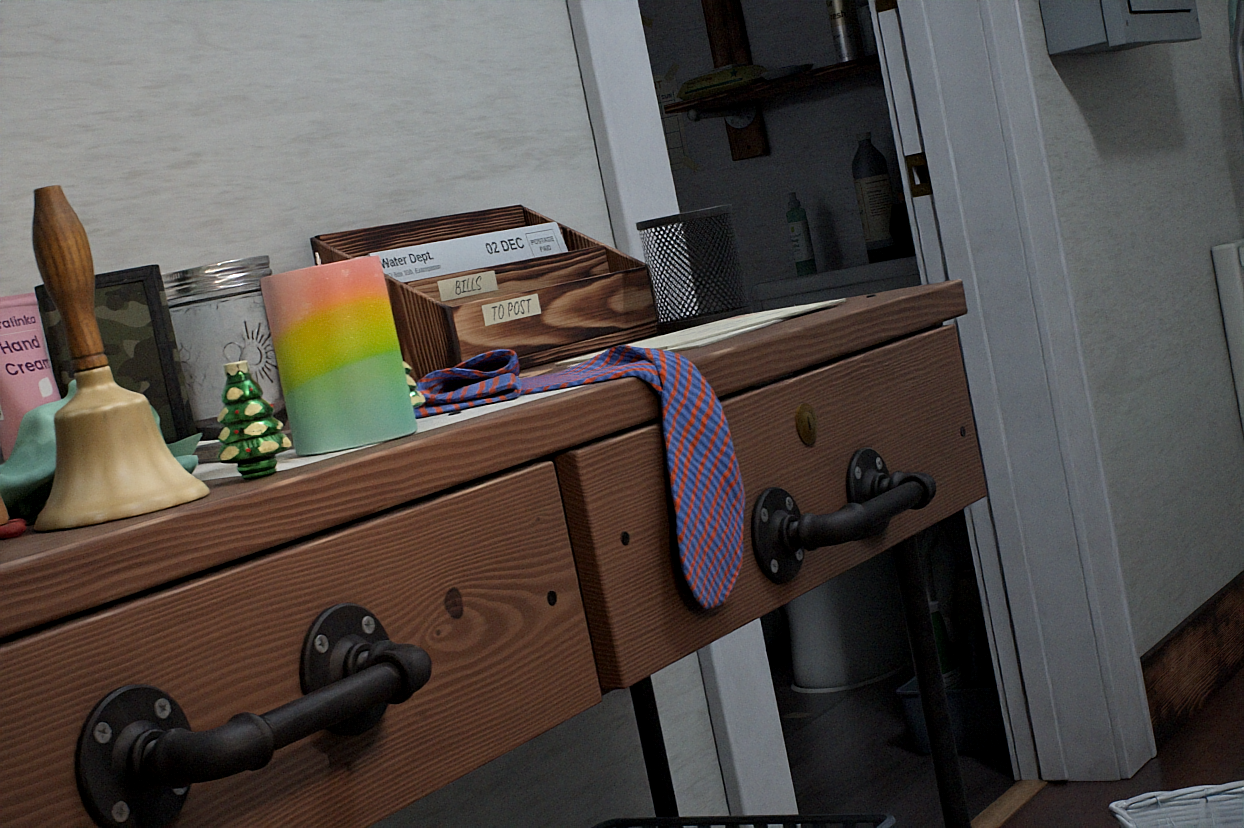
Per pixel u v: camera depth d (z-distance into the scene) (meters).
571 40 1.962
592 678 1.149
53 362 1.320
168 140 1.503
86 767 0.837
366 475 1.016
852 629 3.787
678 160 4.495
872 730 3.446
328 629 0.967
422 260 1.608
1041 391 2.860
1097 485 2.928
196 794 0.892
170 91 1.510
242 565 0.937
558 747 1.812
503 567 1.093
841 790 3.129
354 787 0.976
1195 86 3.582
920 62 2.855
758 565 1.316
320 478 0.988
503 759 1.745
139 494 0.930
